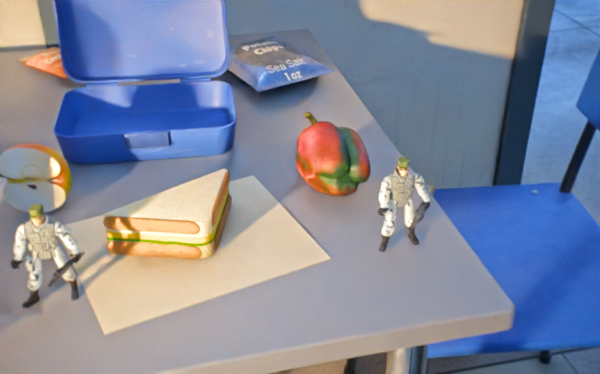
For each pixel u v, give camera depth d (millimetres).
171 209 720
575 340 1035
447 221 783
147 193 830
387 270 713
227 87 981
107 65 993
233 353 619
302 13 1340
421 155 1569
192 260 724
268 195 824
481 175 1637
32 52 1180
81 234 761
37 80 1089
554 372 1589
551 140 2465
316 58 1167
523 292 1116
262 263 720
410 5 1384
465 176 1627
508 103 1545
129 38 987
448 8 1407
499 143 1604
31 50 1187
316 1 1335
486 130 1576
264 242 749
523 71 1506
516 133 1584
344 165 777
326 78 1101
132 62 996
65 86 1072
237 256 729
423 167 1587
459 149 1585
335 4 1346
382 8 1373
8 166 776
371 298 678
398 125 1515
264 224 776
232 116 924
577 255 1195
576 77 2899
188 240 714
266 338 634
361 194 828
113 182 850
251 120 984
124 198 821
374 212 797
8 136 943
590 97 1253
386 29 1397
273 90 1065
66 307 669
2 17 1221
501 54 1488
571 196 1343
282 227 771
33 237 637
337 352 639
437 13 1406
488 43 1467
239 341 631
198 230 705
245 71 1048
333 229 770
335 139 794
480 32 1450
